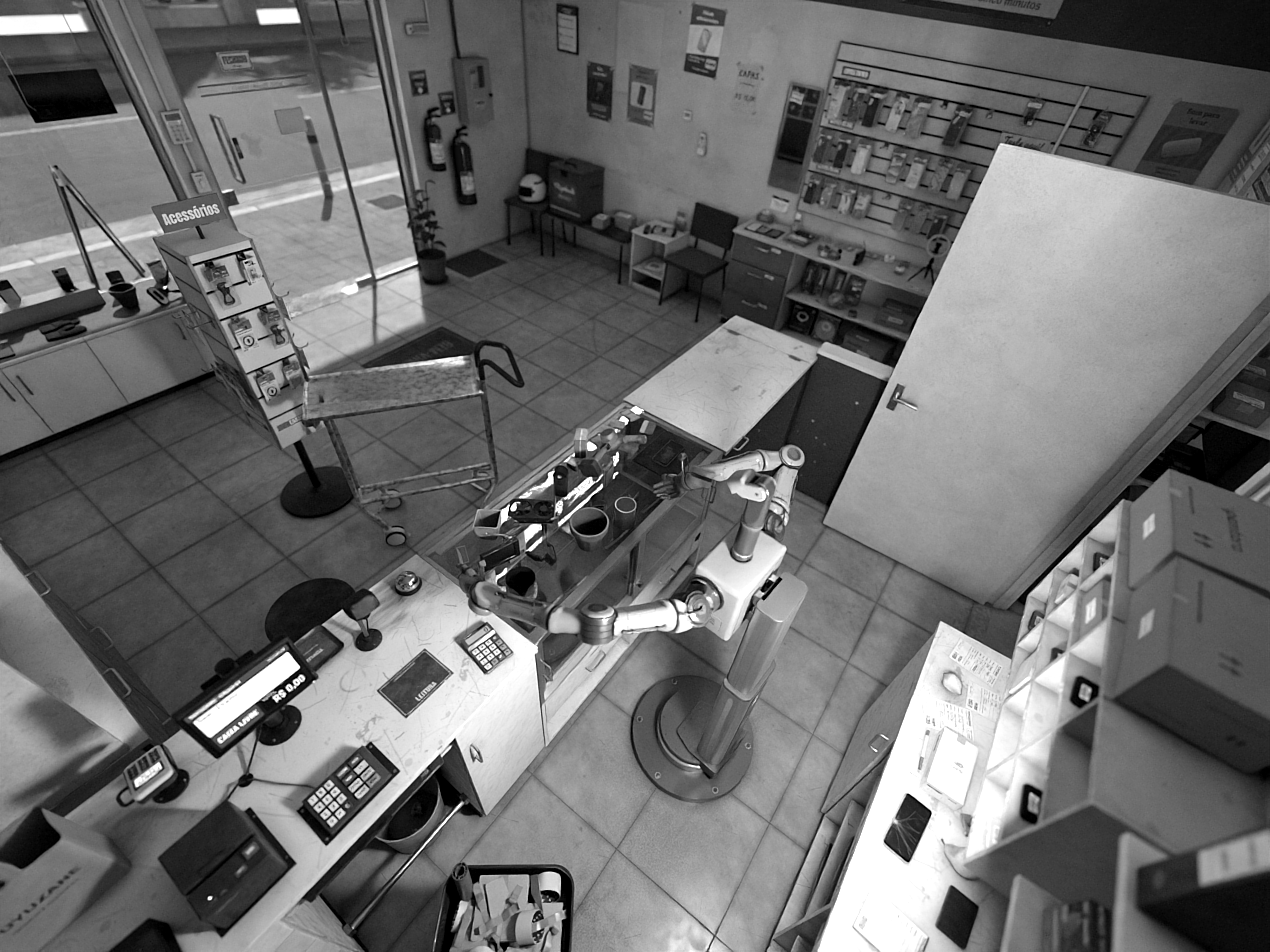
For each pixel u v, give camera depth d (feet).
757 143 14.882
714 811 7.596
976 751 5.319
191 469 11.190
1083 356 7.364
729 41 13.970
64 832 3.708
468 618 5.878
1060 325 7.322
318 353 14.322
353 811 4.517
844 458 11.017
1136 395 7.268
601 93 16.682
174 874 3.867
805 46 13.104
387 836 7.004
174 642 8.653
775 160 14.794
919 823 4.956
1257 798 2.969
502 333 15.704
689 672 8.989
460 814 7.329
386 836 6.963
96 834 4.123
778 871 7.167
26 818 3.713
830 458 11.211
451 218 18.053
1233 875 2.073
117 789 4.537
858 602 10.216
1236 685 2.953
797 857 7.293
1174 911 2.302
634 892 6.890
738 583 5.133
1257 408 7.047
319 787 4.568
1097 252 6.710
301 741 4.903
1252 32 9.366
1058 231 6.810
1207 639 3.147
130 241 17.779
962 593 10.495
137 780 4.247
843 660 9.361
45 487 10.576
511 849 7.102
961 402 8.584
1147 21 9.951
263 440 11.935
